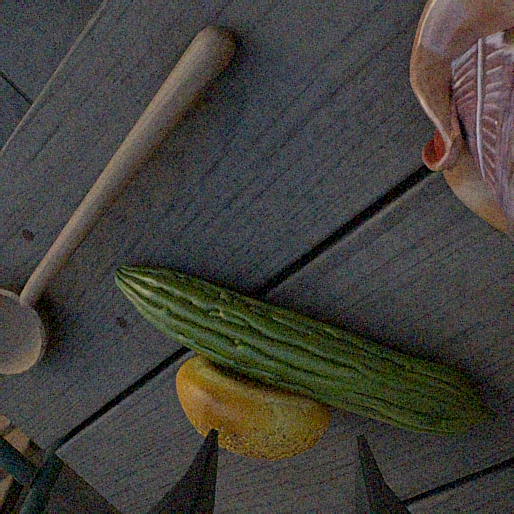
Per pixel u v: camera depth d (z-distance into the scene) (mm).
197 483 245
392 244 329
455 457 383
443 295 333
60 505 2068
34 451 828
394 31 278
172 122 317
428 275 331
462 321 337
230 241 361
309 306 366
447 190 305
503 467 379
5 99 1358
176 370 428
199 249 372
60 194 387
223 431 335
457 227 313
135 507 522
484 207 289
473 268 320
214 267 374
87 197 352
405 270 334
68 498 2032
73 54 337
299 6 287
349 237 336
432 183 306
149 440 474
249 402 332
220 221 357
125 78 334
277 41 298
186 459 470
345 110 303
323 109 306
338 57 292
